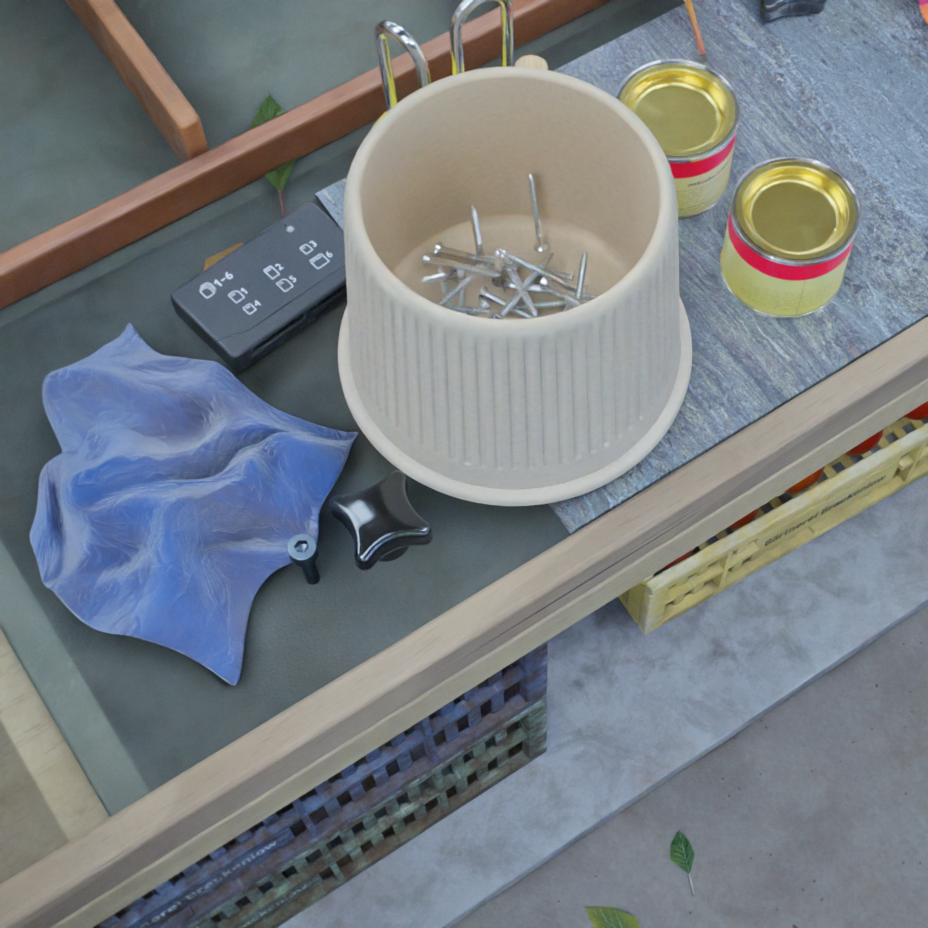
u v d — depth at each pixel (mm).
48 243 776
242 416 734
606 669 1430
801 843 1582
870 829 1590
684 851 1572
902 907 1558
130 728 701
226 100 852
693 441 769
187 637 703
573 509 751
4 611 723
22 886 644
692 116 798
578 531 721
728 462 738
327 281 784
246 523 725
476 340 625
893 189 838
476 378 648
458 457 706
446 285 750
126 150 836
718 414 776
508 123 706
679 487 732
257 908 1240
